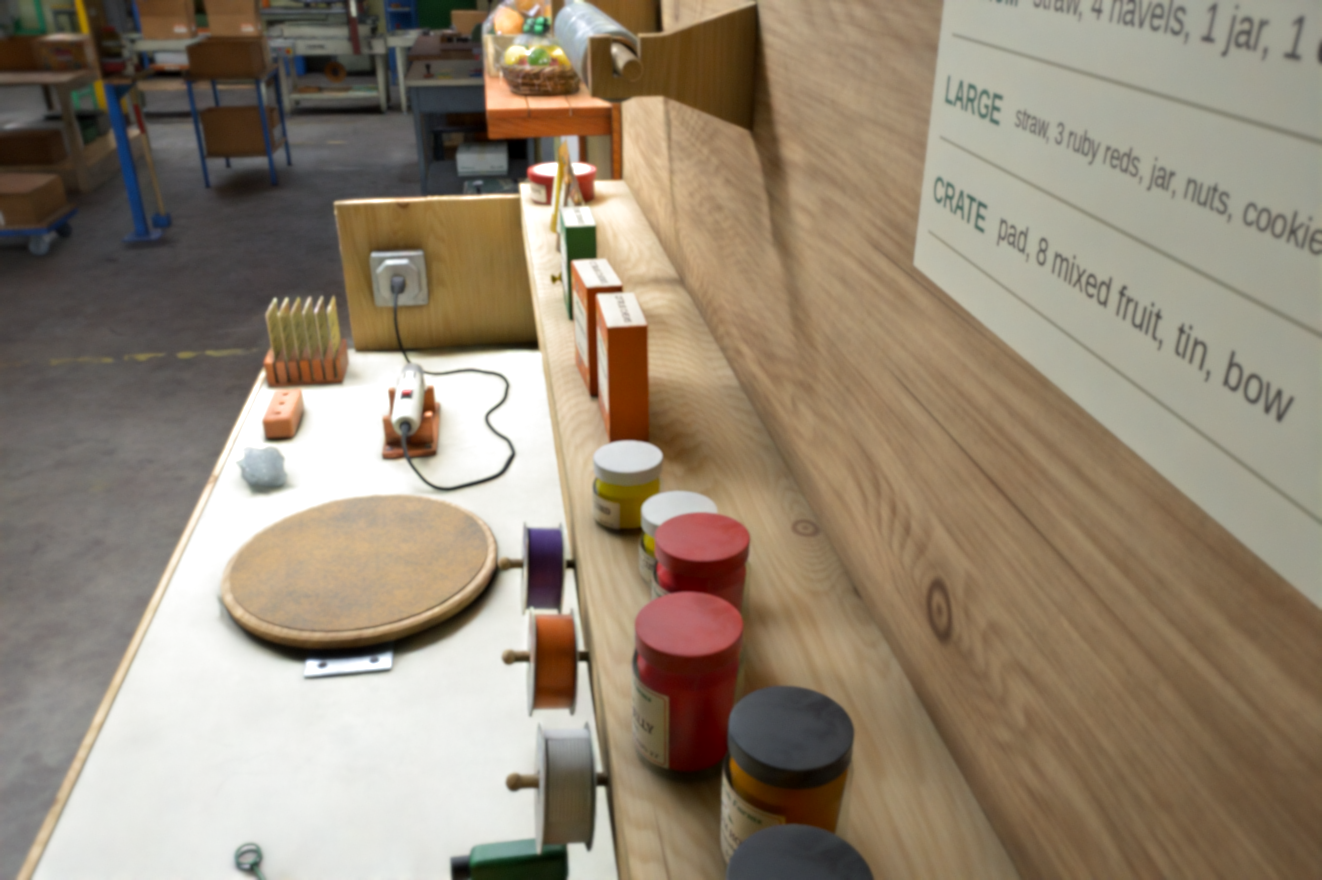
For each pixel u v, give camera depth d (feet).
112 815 3.446
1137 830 1.501
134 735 3.785
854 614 2.605
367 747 3.730
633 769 2.128
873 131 2.349
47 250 19.437
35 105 35.497
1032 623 1.770
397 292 6.634
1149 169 1.365
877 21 2.279
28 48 24.298
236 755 3.694
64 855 3.298
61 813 3.464
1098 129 1.474
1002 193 1.767
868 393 2.502
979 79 1.821
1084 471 1.575
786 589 2.703
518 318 7.244
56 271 18.580
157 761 3.668
